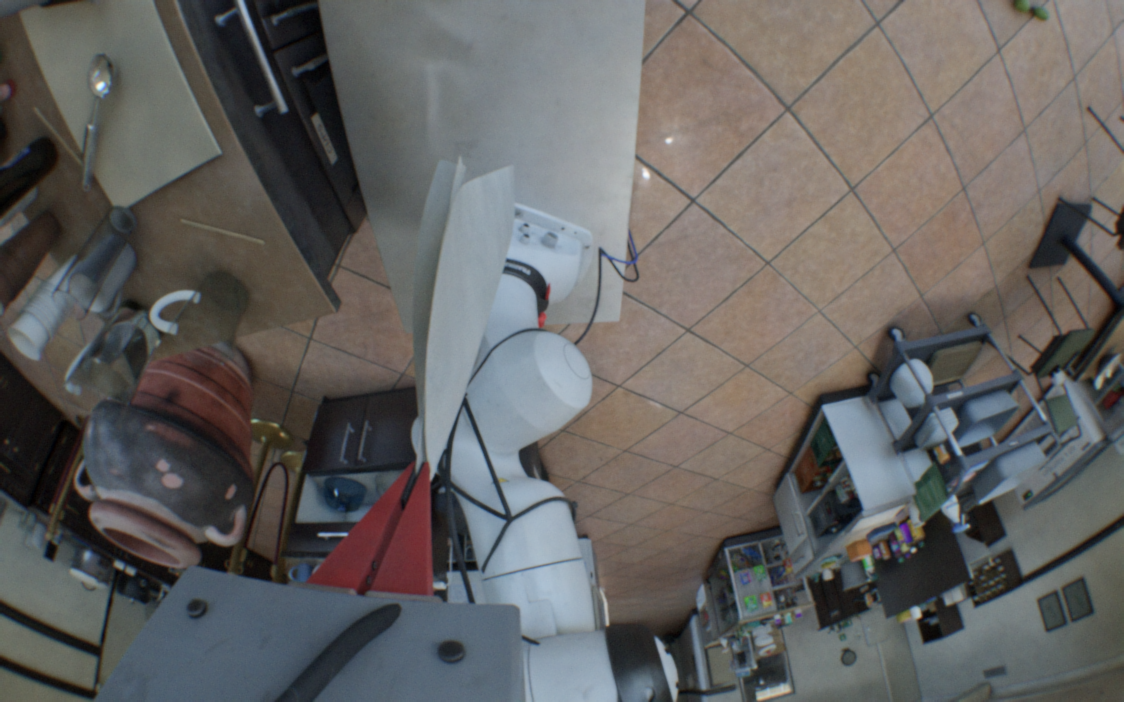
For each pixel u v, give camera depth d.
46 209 0.377
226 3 0.357
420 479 0.199
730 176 1.392
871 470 2.024
